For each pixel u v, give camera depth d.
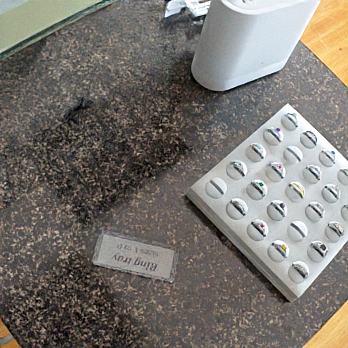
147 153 0.580
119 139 0.582
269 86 0.650
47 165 0.554
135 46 0.646
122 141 0.582
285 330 0.512
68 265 0.509
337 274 0.549
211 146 0.596
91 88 0.607
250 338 0.503
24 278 0.496
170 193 0.562
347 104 0.660
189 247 0.538
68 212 0.535
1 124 0.568
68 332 0.479
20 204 0.530
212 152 0.593
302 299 0.530
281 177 0.564
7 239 0.511
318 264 0.522
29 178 0.544
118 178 0.561
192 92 0.627
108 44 0.641
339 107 0.655
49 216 0.529
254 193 0.542
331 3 2.091
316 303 0.530
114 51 0.638
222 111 0.621
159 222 0.545
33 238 0.516
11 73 0.601
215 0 0.498
